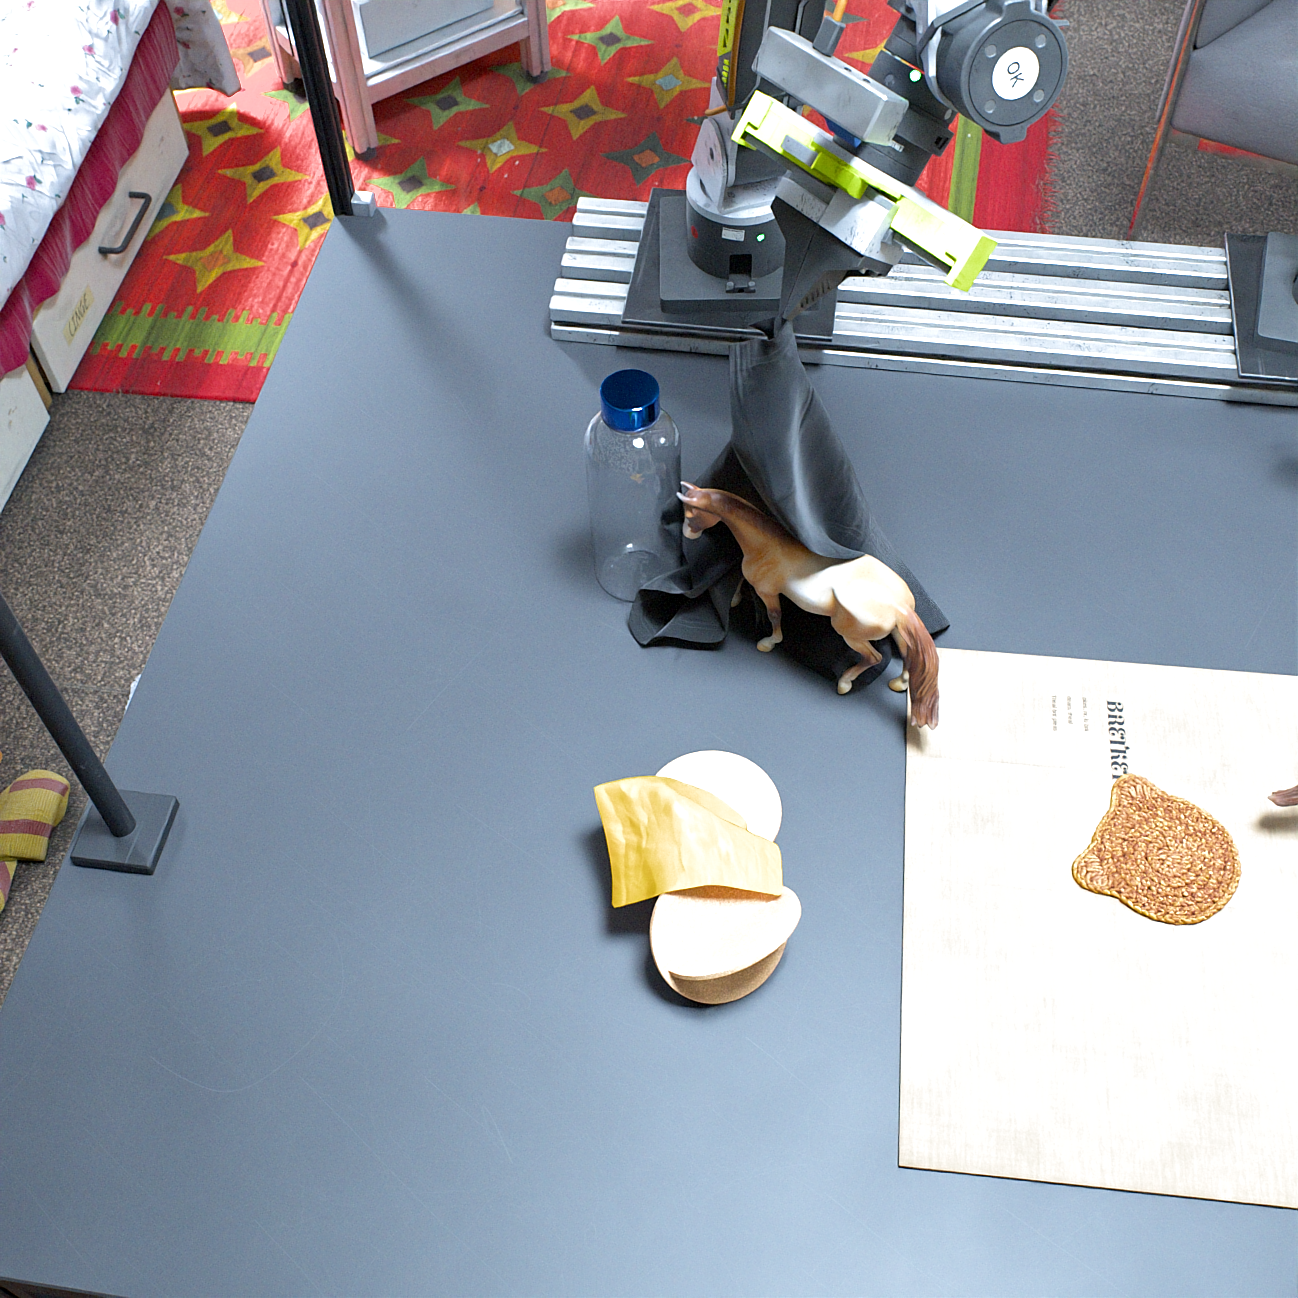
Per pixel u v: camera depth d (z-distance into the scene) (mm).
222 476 2287
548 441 1327
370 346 1402
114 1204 953
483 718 1160
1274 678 1161
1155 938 1039
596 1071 996
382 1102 987
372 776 1132
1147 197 2345
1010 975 1025
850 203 890
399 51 2658
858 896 1066
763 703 1163
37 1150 974
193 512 2247
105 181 2387
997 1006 1013
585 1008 1022
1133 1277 915
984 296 1365
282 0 2710
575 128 2764
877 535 1138
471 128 2771
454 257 1472
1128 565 1234
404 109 2808
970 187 2643
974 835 1088
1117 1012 1008
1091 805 1100
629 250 1411
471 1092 990
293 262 2564
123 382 2405
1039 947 1037
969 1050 995
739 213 1301
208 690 1180
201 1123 982
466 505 1286
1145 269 1382
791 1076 992
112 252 2431
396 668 1189
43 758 2001
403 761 1139
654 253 1399
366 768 1136
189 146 2758
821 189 913
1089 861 1068
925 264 1413
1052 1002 1013
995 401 1345
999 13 787
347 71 2573
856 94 805
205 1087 996
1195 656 1180
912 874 1071
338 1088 993
